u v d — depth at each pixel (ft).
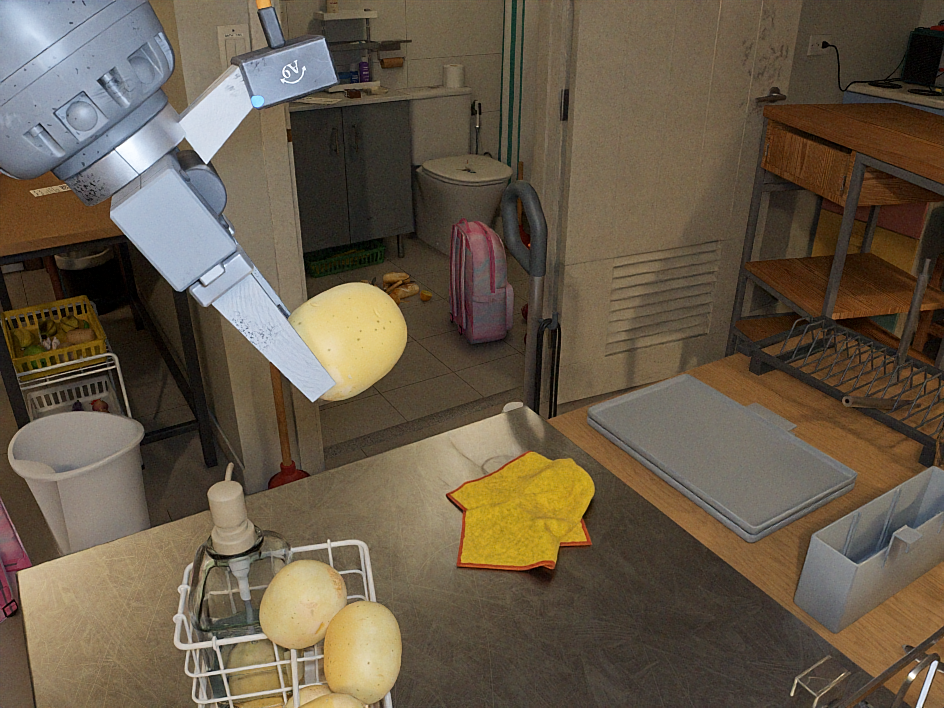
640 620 2.635
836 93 9.588
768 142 7.902
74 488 5.984
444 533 3.025
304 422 7.368
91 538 6.290
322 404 8.789
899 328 9.801
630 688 2.389
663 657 2.495
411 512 3.135
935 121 7.339
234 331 6.658
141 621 2.609
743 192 8.553
